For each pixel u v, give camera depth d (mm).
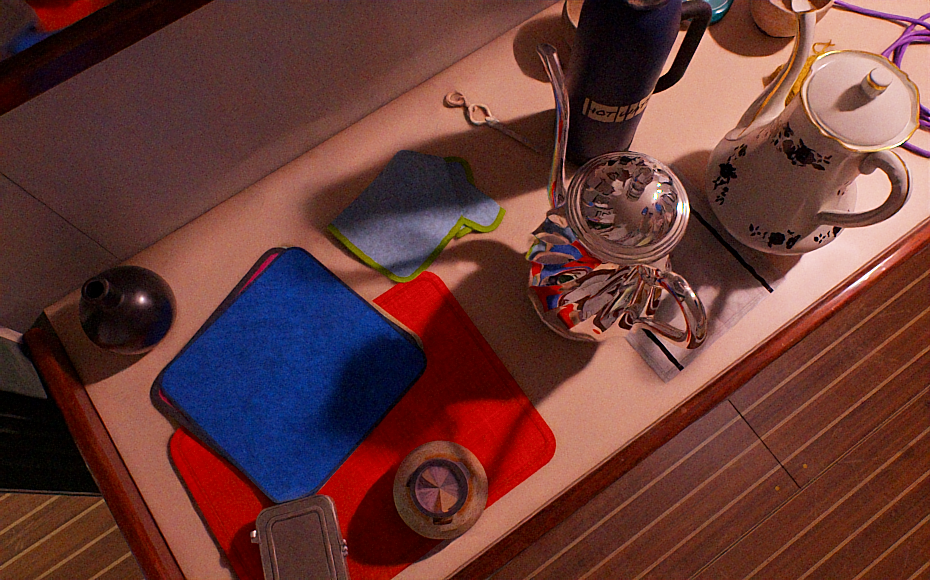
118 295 664
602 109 690
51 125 563
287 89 702
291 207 790
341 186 798
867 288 723
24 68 487
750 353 707
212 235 781
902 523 1514
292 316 745
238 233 781
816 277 762
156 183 699
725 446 1566
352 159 809
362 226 771
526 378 729
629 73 630
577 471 700
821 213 666
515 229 781
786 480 1542
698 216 784
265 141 750
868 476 1544
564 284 623
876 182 796
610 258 537
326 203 792
